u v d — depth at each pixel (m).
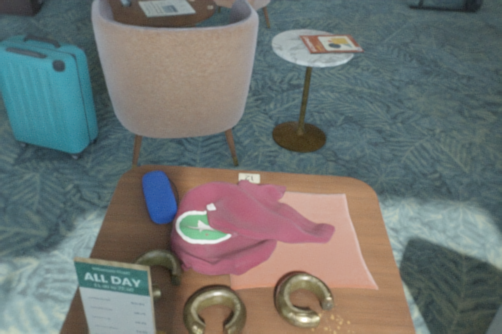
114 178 2.291
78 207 2.118
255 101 2.963
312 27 4.002
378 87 3.217
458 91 3.241
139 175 1.154
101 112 2.747
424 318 1.770
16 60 2.087
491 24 4.316
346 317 0.871
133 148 2.271
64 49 2.150
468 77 3.423
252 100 2.970
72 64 2.116
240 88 2.130
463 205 2.298
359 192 1.156
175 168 1.184
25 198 2.143
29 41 2.189
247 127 2.722
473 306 1.829
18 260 1.865
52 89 2.120
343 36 2.442
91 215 2.084
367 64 3.494
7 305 1.704
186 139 2.588
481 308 1.824
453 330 1.738
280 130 2.679
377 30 4.039
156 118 2.076
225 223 0.990
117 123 2.668
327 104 2.991
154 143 2.540
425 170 2.503
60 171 2.306
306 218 1.069
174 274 0.883
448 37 4.009
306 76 2.436
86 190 2.210
